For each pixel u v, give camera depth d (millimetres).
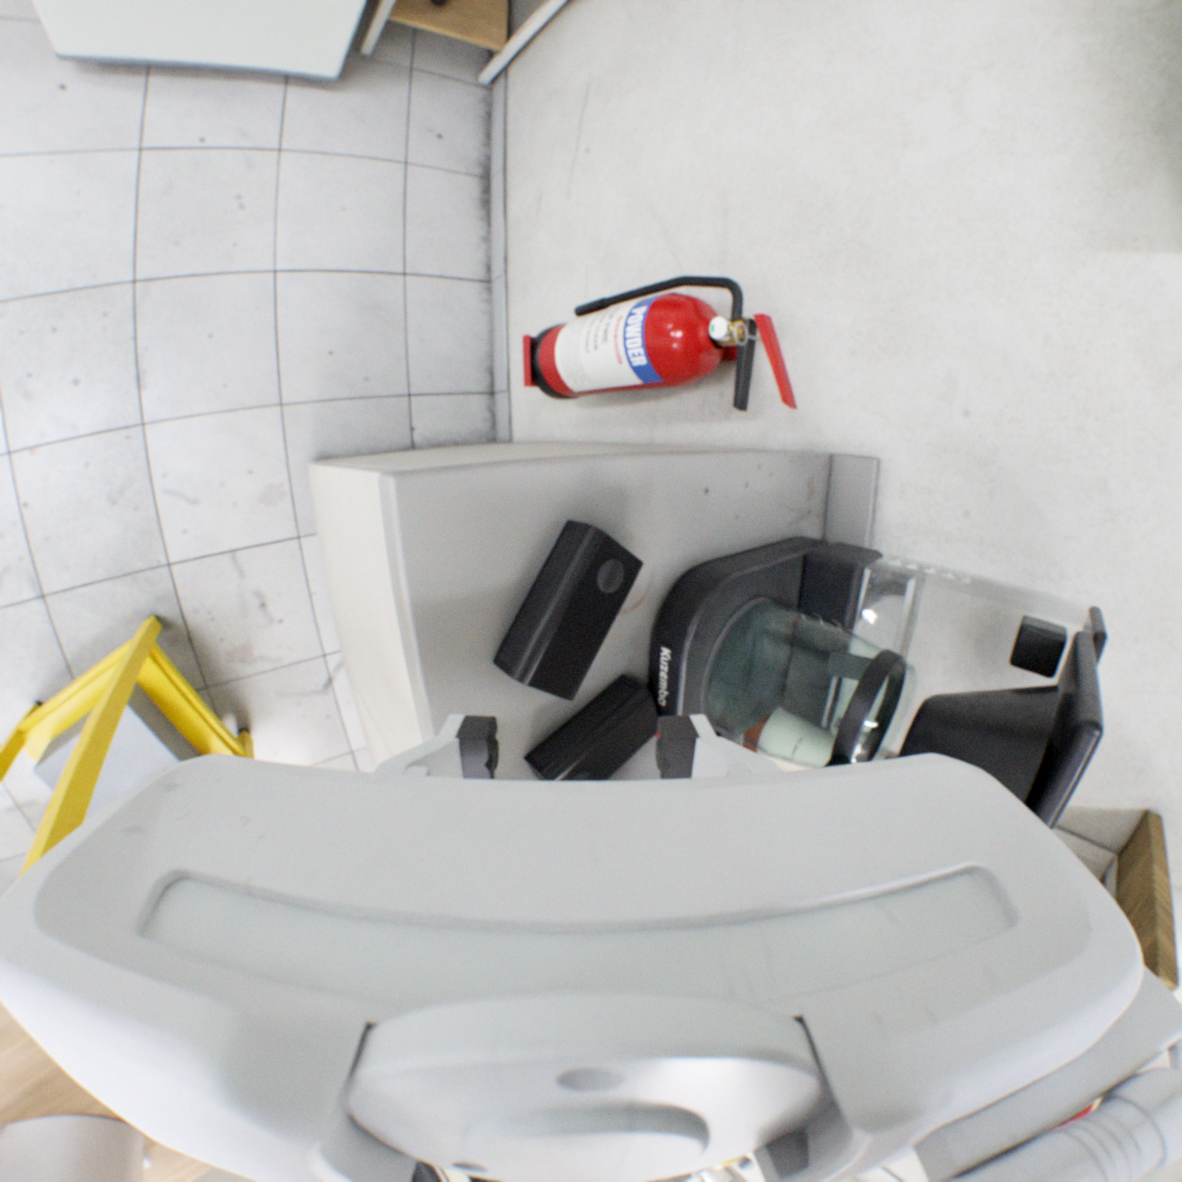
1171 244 181
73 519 622
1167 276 194
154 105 441
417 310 962
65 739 541
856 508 514
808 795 86
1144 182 176
